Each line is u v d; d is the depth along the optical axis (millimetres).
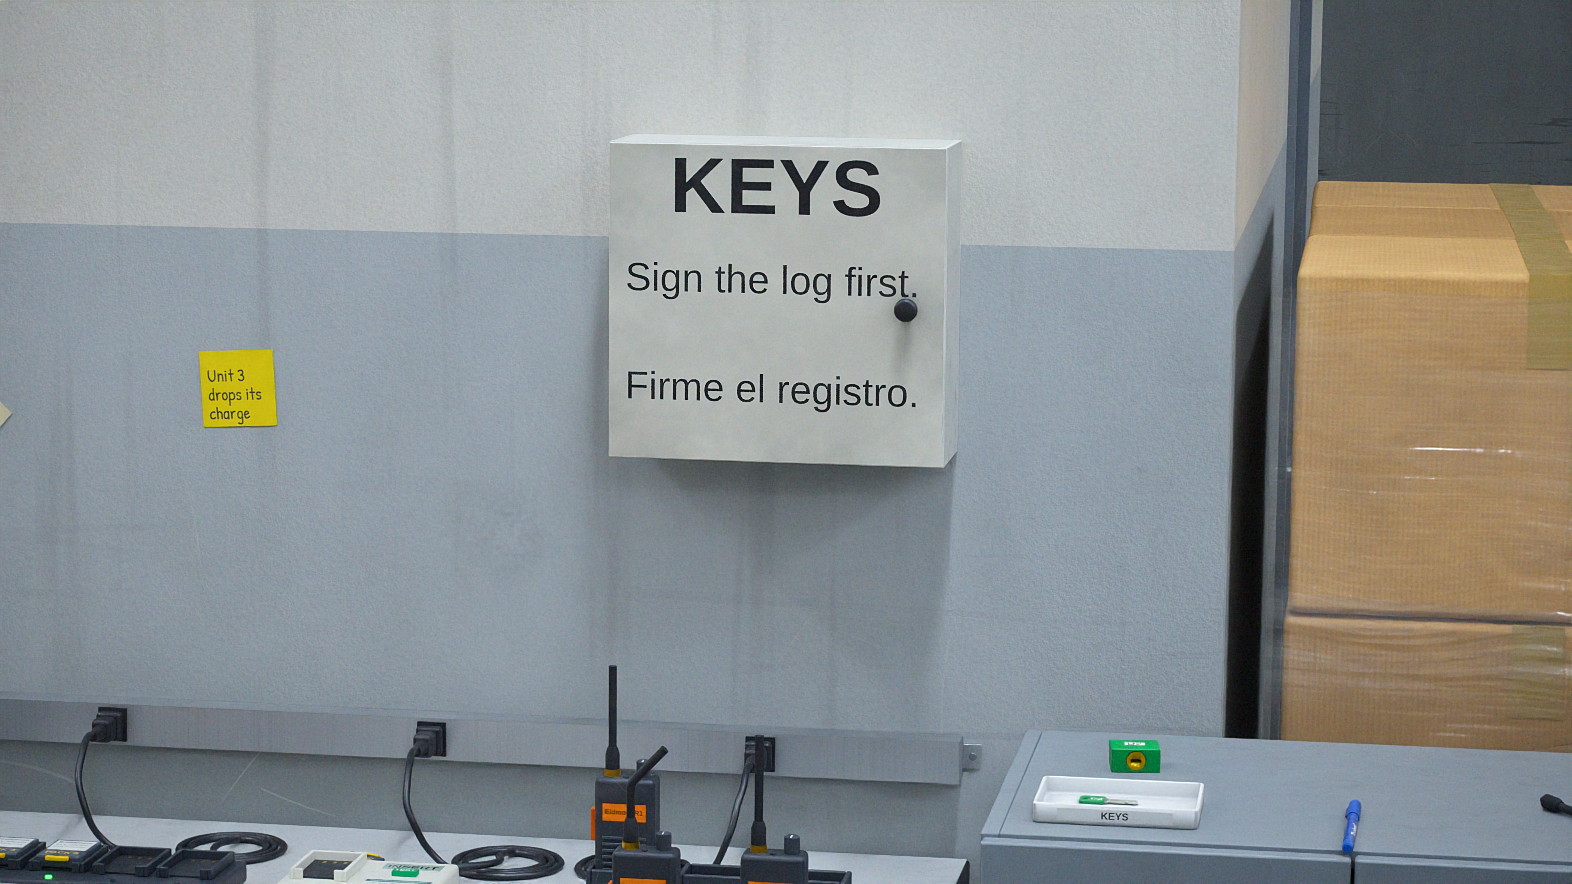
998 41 3488
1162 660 3545
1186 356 3500
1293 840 3075
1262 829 3110
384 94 3594
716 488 3594
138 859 3464
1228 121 3463
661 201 3445
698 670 3623
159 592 3704
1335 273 3533
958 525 3559
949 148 3406
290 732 3668
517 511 3631
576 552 3627
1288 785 3267
